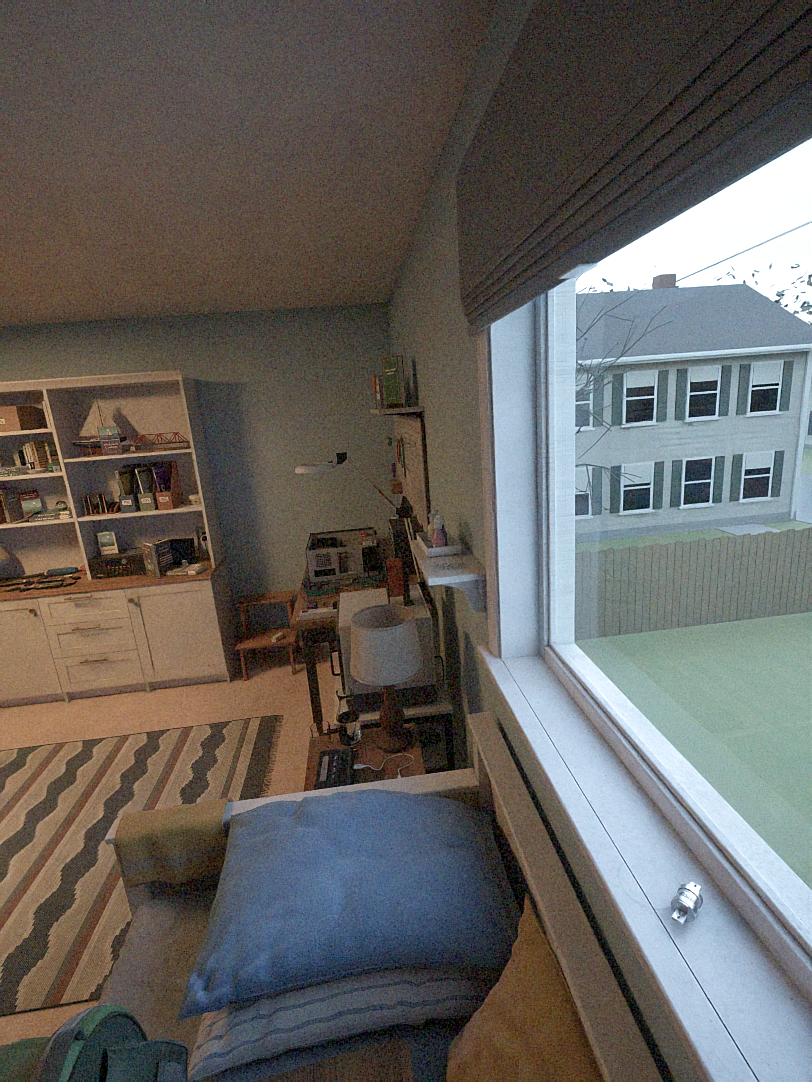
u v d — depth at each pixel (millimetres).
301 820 1227
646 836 788
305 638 2503
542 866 975
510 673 1282
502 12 892
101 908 1993
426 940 989
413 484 2811
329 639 2566
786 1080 504
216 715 3233
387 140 1365
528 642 1348
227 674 3598
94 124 1190
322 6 894
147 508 3424
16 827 2436
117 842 1343
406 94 1168
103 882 2106
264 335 3503
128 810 2488
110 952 1823
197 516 3716
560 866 973
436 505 2220
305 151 1390
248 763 2756
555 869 967
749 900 643
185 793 2571
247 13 897
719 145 398
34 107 1111
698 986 588
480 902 1048
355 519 3874
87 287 2566
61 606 3350
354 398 3665
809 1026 544
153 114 1169
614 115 500
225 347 3494
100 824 2414
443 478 1974
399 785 1459
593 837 793
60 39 923
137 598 3384
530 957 853
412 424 2581
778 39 327
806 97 323
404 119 1271
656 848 766
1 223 1707
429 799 1345
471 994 1024
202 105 1150
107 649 3443
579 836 799
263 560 3872
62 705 3492
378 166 1510
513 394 1190
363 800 1273
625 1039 708
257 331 3492
